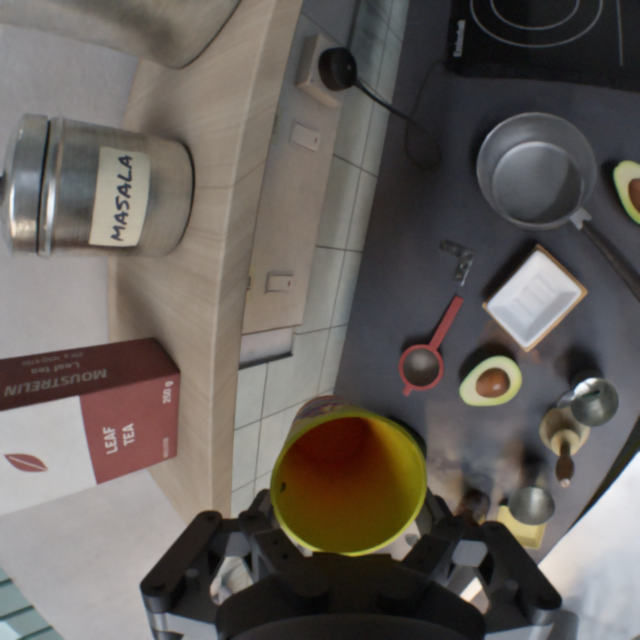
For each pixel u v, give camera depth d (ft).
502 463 1.513
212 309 0.457
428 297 1.729
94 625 1.049
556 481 1.317
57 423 0.383
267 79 0.378
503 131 1.154
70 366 0.446
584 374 1.152
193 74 0.465
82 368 0.455
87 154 0.322
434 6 1.398
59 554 0.884
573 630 1.340
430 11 1.422
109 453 0.485
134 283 0.691
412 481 0.512
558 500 1.304
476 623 0.198
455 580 2.117
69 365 0.447
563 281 1.163
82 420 0.419
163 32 0.363
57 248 0.354
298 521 0.492
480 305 1.547
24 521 0.755
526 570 0.255
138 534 1.232
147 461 0.569
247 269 0.475
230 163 0.402
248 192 0.429
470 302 1.580
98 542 1.048
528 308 1.329
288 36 0.370
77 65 0.575
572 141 1.020
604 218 1.106
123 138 0.372
